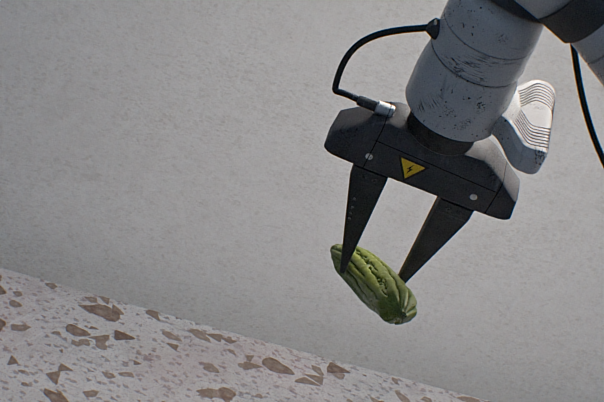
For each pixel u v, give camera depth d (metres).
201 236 2.089
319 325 2.179
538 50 2.032
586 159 2.117
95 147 2.008
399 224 2.123
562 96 2.068
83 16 1.924
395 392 2.070
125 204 2.051
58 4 1.912
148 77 1.974
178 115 2.004
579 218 2.159
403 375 2.238
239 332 2.166
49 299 1.930
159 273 2.106
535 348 2.250
